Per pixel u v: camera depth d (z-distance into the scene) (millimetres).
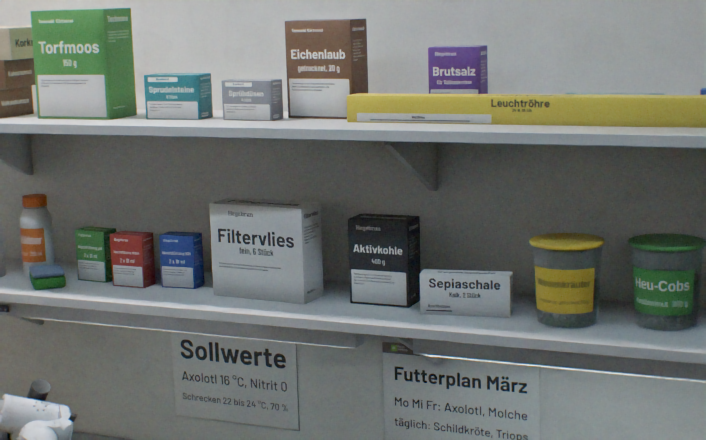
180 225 2536
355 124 2116
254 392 2523
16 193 2693
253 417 2534
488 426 2327
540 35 2173
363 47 2214
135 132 2220
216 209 2292
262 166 2438
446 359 2340
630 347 1918
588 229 2194
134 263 2397
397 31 2279
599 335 1981
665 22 2084
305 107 2238
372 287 2211
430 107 2088
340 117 2206
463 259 2299
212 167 2484
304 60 2224
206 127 2160
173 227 2544
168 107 2292
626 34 2113
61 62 2348
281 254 2242
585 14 2136
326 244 2408
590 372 2235
